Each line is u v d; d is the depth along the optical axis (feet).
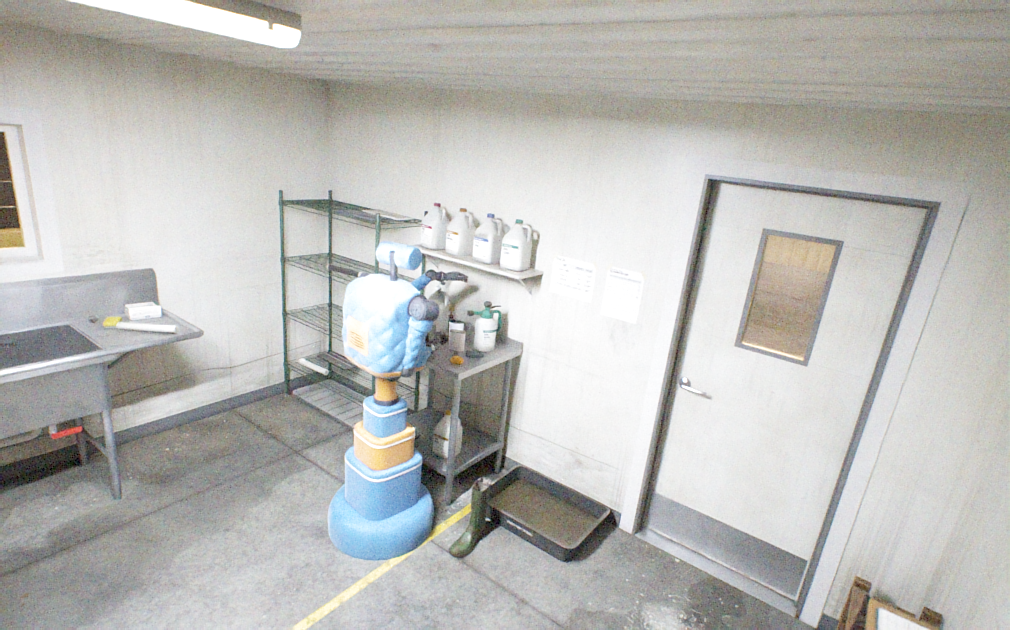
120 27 7.707
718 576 9.760
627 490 10.484
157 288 11.398
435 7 4.442
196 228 11.708
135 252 10.894
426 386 13.295
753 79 5.926
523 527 10.030
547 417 11.299
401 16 4.711
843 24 3.524
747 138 8.091
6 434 8.351
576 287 10.285
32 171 9.304
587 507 10.912
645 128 8.948
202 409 12.868
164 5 4.244
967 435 7.236
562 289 10.473
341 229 14.035
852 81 5.394
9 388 8.225
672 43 4.846
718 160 8.371
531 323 11.072
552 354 10.916
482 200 11.195
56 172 9.577
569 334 10.588
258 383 13.911
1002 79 4.747
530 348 11.210
